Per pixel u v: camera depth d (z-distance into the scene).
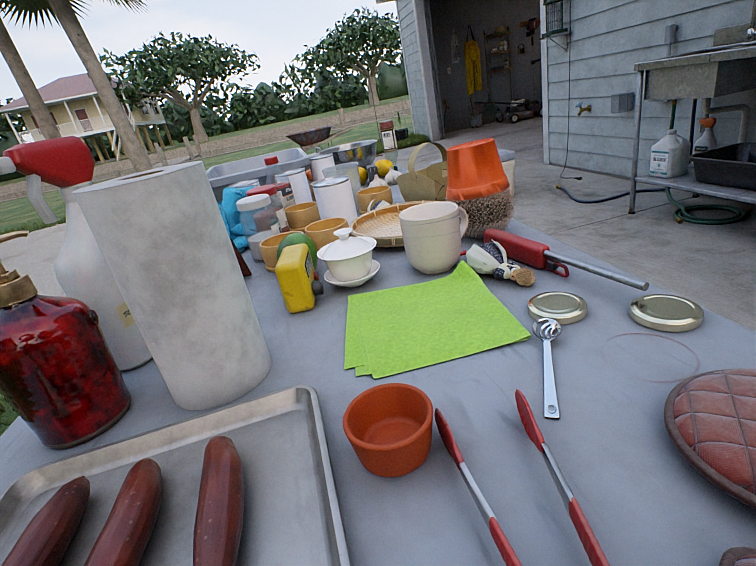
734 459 0.240
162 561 0.276
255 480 0.324
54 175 0.450
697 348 0.366
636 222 2.507
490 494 0.277
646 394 0.330
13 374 0.360
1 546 0.312
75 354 0.384
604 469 0.278
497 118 8.370
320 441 0.326
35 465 0.391
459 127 8.648
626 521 0.245
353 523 0.277
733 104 2.384
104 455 0.368
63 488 0.318
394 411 0.347
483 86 8.442
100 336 0.416
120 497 0.293
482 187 0.643
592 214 2.768
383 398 0.345
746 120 2.298
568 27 3.522
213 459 0.309
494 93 8.538
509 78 8.488
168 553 0.281
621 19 2.979
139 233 0.345
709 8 2.384
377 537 0.265
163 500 0.323
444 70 8.180
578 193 3.237
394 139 1.397
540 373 0.375
